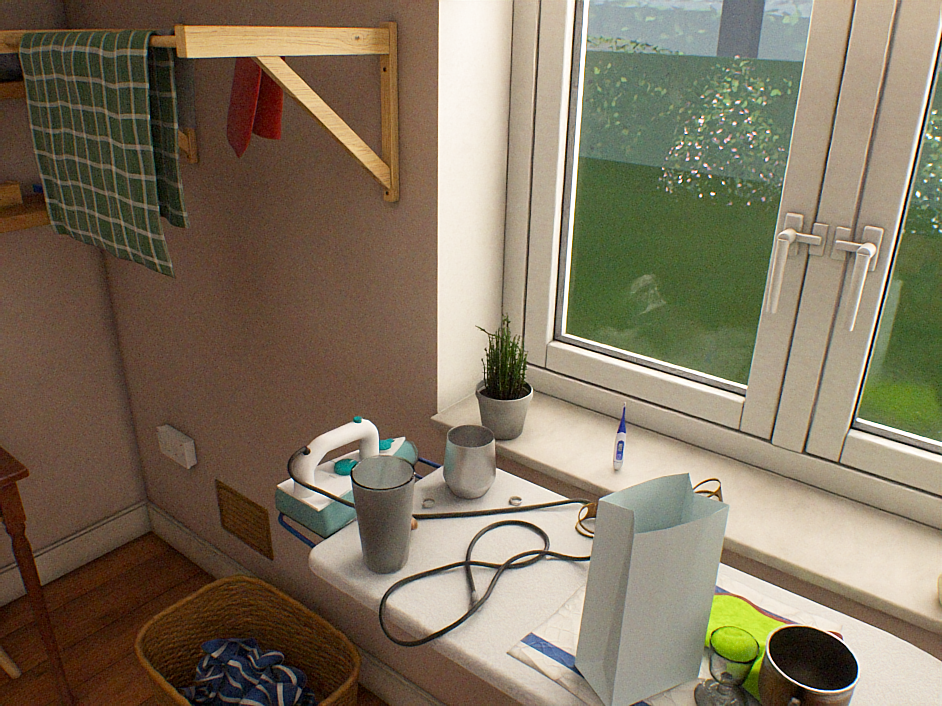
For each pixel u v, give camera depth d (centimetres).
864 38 98.0
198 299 187.2
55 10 185.6
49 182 133.5
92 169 120.5
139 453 240.3
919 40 94.4
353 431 117.6
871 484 116.1
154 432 228.0
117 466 235.9
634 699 83.8
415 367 144.4
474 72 126.5
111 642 203.7
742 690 85.8
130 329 216.8
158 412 221.8
